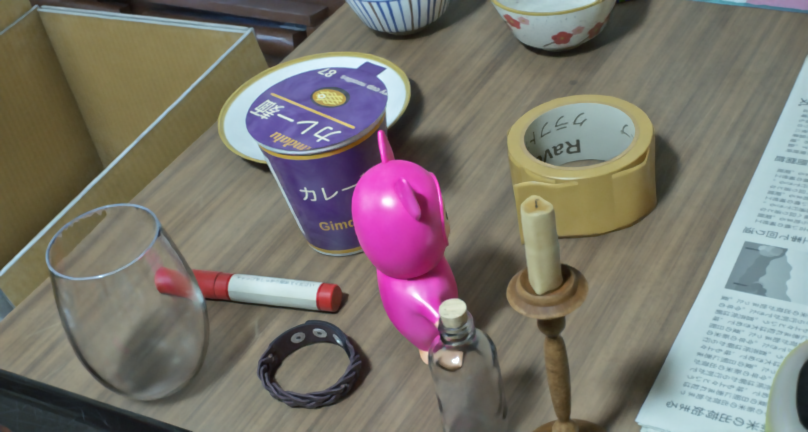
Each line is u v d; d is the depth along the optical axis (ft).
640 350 2.337
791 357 1.880
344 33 3.576
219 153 3.175
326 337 2.489
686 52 3.154
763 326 2.318
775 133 2.796
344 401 2.372
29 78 4.376
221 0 5.648
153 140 3.507
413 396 2.349
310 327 2.469
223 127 3.133
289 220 2.882
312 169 2.517
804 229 2.517
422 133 3.076
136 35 4.182
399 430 2.285
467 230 2.729
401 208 2.143
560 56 3.252
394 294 2.285
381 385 2.388
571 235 2.636
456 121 3.092
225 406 2.420
